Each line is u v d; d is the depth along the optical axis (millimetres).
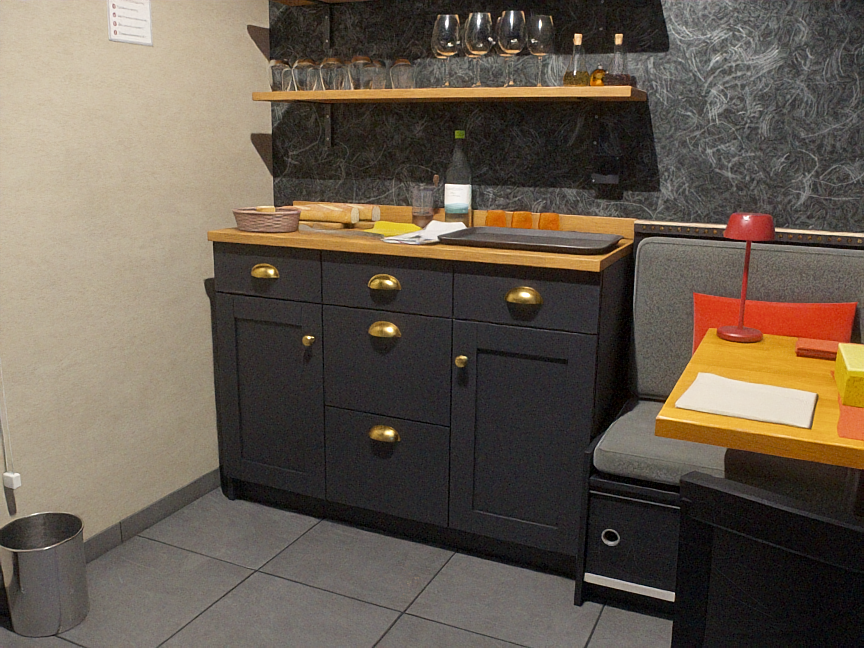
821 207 2110
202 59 2432
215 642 1879
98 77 2078
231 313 2440
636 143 2281
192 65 2395
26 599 1848
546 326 2018
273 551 2305
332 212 2476
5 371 1918
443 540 2351
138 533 2389
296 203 2779
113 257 2197
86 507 2200
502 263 2011
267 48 2719
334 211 2474
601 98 2143
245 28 2600
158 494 2464
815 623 752
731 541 796
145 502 2414
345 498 2400
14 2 1826
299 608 2025
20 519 1966
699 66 2167
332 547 2334
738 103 2145
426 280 2135
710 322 2043
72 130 2022
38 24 1892
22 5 1846
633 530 1958
